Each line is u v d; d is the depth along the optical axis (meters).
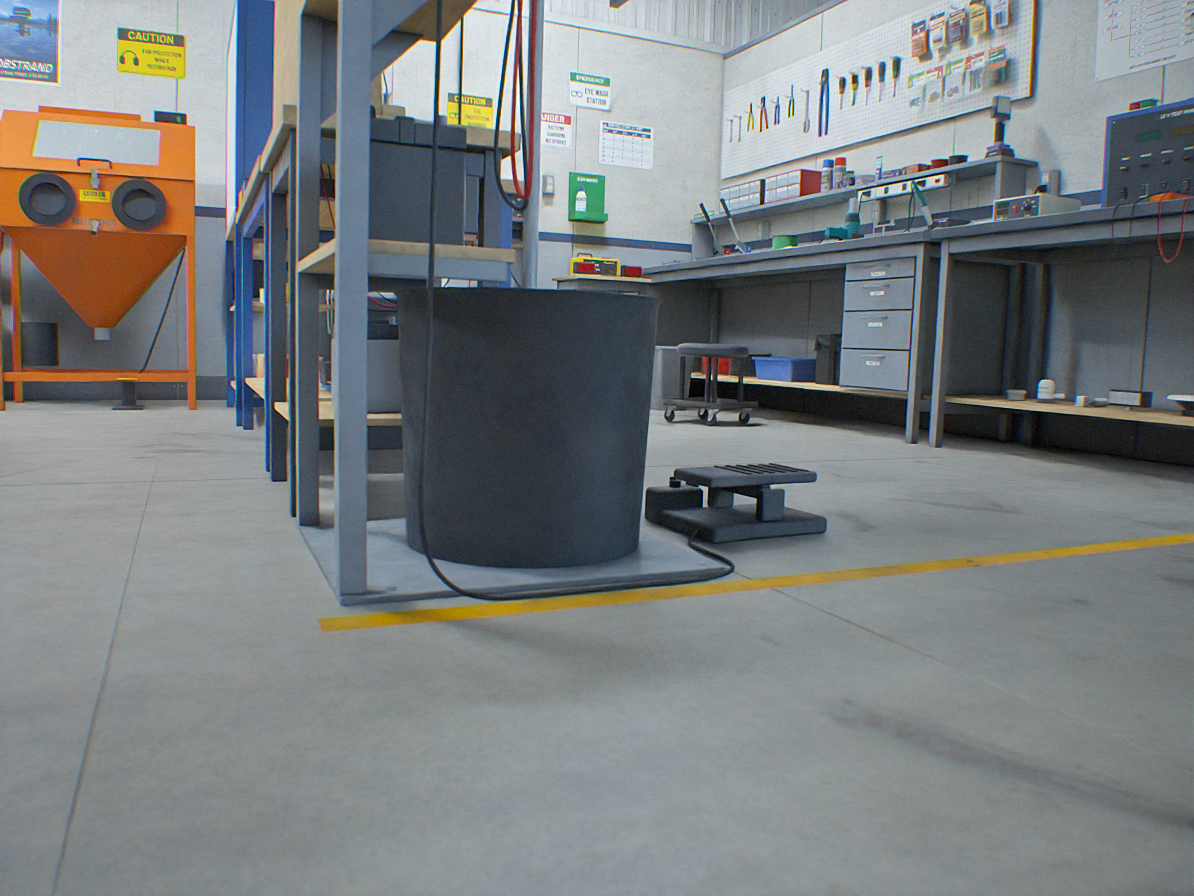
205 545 1.617
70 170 4.107
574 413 1.462
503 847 0.678
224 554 1.556
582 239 6.004
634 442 1.566
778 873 0.653
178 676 0.992
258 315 5.230
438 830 0.699
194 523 1.801
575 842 0.689
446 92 5.522
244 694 0.951
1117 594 1.461
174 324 5.049
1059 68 3.828
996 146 3.962
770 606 1.350
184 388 5.110
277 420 2.335
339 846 0.670
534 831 0.703
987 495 2.488
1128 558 1.733
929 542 1.840
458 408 1.463
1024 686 1.040
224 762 0.795
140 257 4.343
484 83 5.612
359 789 0.759
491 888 0.625
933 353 3.918
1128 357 3.583
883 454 3.429
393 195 1.428
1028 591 1.470
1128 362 3.583
